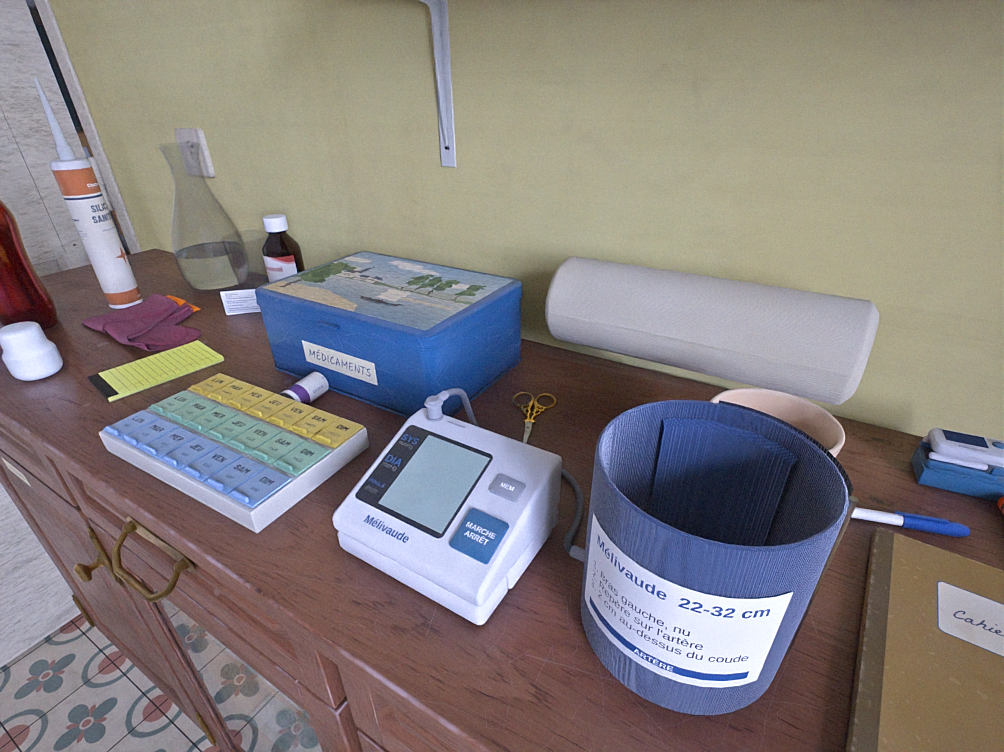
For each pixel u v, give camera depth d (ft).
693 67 1.559
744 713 0.940
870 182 1.457
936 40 1.270
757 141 1.556
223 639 1.857
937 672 0.967
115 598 2.819
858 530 1.309
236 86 2.620
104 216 2.536
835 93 1.413
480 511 1.139
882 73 1.347
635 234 1.875
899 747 0.862
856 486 1.447
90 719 3.732
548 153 1.914
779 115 1.500
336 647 1.069
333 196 2.599
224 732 2.948
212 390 1.812
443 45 1.935
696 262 1.805
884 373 1.648
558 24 1.704
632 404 1.831
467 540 1.099
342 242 2.712
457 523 1.138
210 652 2.979
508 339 1.988
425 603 1.151
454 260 2.369
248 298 2.592
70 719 3.735
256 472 1.426
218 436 1.556
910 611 1.077
